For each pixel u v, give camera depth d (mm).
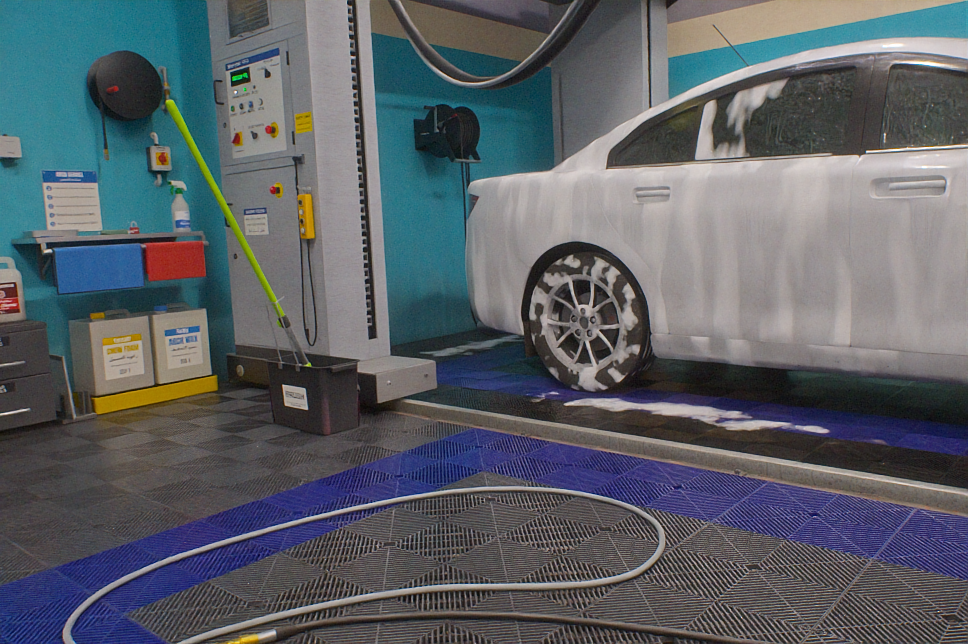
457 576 1849
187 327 4085
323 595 1787
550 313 3845
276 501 2420
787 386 3671
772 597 1675
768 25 6031
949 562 1807
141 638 1628
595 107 5894
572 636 1556
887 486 2232
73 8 3877
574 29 2358
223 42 3915
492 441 2974
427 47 2937
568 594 1748
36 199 3787
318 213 3576
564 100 6068
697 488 2361
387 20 5385
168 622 1690
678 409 3314
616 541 2007
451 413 3351
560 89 6097
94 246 3639
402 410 3556
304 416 3243
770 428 2982
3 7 3649
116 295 4089
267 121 3748
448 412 3363
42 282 3821
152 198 4211
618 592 1733
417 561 1943
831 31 5742
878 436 2806
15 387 3323
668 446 2680
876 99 2868
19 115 3717
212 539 2143
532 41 6572
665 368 4244
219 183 4499
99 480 2718
